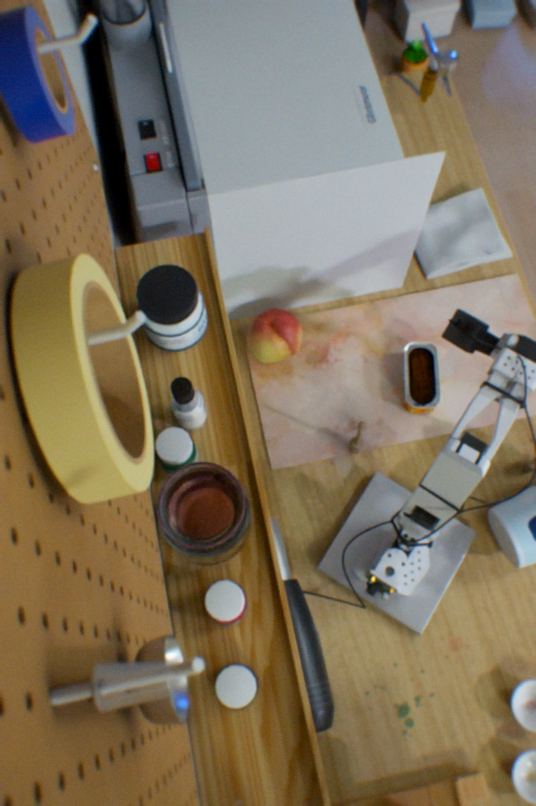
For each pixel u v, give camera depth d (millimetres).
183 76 927
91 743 278
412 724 968
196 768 677
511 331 1159
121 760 321
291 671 706
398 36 2334
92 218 589
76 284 287
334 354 1148
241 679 655
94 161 675
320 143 889
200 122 902
